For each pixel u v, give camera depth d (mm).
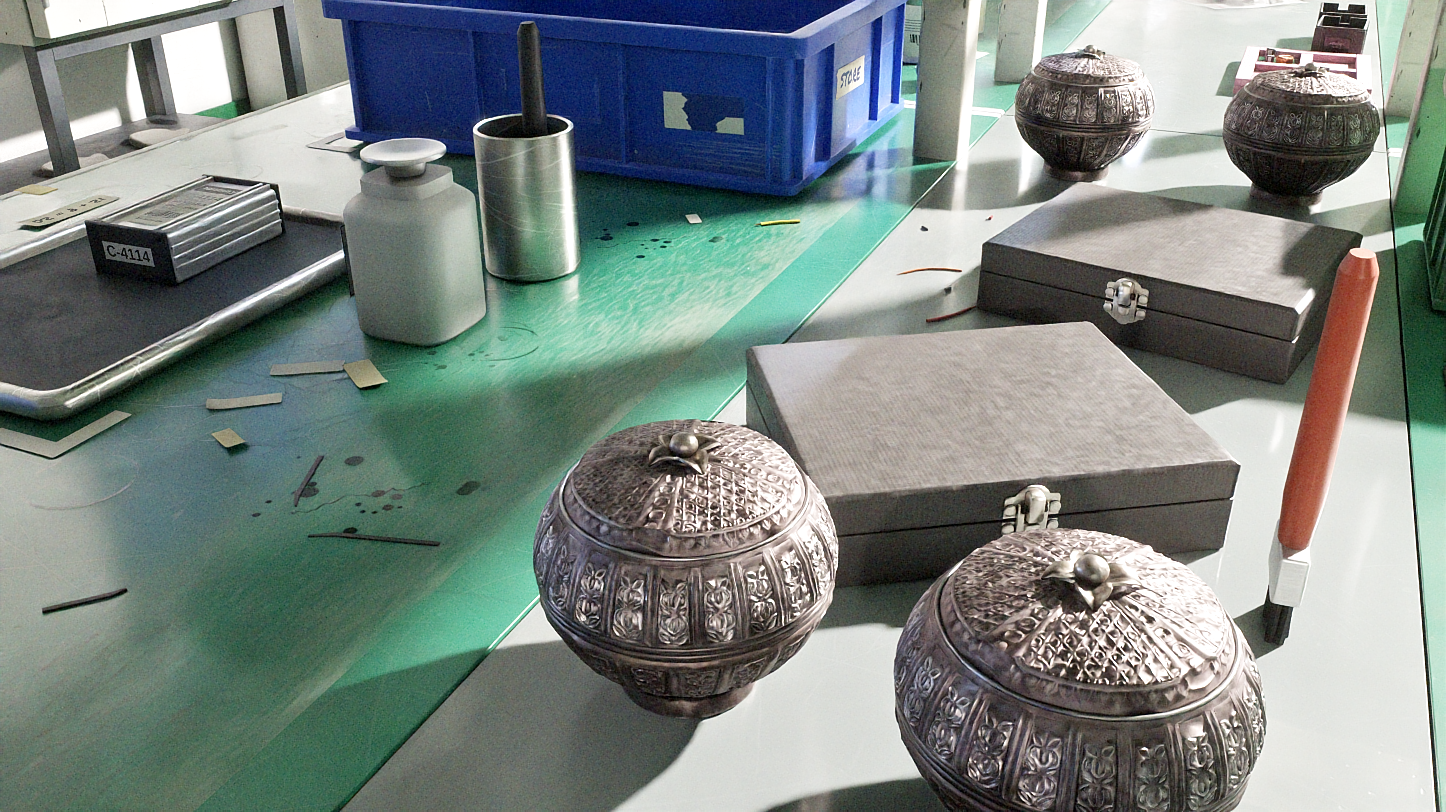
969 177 1028
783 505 421
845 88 1053
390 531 565
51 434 648
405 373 709
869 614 510
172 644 494
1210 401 674
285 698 466
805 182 984
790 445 546
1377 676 474
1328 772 430
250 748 442
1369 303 433
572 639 425
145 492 596
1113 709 337
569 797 422
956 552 526
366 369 712
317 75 3857
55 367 696
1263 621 504
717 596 403
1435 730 447
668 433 452
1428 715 456
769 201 974
